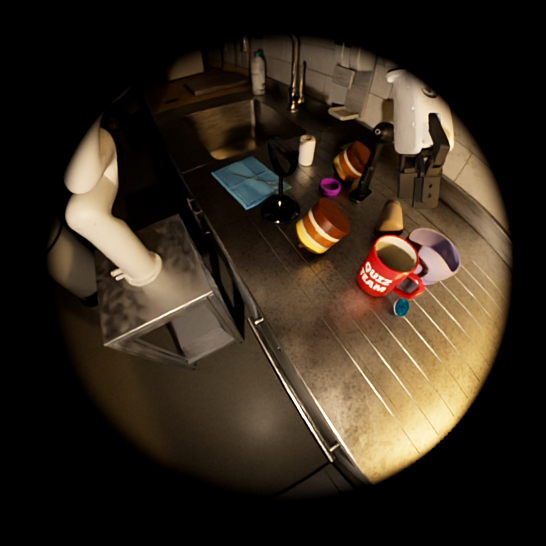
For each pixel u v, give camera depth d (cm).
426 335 35.3
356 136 70.3
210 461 88.9
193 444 92.7
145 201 184.3
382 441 27.0
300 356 33.7
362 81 57.0
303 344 34.7
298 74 79.0
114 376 107.5
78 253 108.0
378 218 50.2
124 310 56.1
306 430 97.7
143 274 59.0
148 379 108.2
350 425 28.4
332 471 73.2
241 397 105.6
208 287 60.5
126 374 108.7
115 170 44.0
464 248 46.1
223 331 107.3
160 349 77.6
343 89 65.8
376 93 56.7
